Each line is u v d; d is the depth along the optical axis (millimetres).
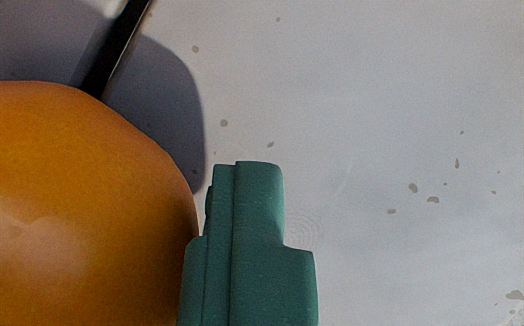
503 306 158
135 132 137
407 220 154
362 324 165
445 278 157
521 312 987
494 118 143
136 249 124
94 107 133
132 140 133
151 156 134
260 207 118
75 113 128
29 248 116
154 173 131
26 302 116
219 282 104
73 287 118
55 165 120
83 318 120
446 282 158
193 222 139
